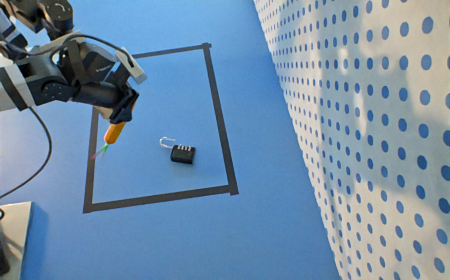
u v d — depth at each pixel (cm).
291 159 87.1
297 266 73.0
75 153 91.5
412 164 39.6
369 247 54.8
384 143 45.4
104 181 86.5
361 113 51.0
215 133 92.6
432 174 36.1
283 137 90.8
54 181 87.2
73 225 80.5
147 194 83.9
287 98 94.9
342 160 61.2
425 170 37.3
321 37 62.5
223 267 73.7
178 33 115.6
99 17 122.8
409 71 37.6
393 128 42.7
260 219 79.1
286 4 81.9
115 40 115.4
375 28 43.3
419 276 41.3
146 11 123.2
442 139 33.8
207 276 72.9
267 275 72.3
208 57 108.5
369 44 45.5
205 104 98.2
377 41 43.3
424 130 36.5
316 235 76.4
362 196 54.8
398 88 40.2
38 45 113.0
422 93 35.9
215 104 98.0
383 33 41.6
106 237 78.6
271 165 86.5
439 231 36.3
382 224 49.2
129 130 94.7
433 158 35.6
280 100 97.6
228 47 110.6
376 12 42.5
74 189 85.7
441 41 31.8
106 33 117.7
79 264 75.5
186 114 96.6
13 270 74.2
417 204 39.7
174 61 108.4
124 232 79.0
